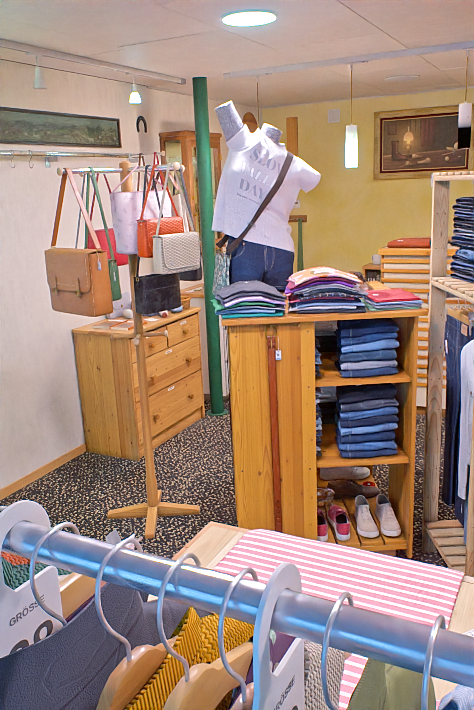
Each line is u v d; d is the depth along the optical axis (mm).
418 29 3336
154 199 3110
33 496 3870
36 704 454
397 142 6016
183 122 5289
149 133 4889
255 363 2721
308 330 2694
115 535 661
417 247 4593
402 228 6194
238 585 399
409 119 5920
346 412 2859
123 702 453
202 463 4221
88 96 4262
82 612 497
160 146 5013
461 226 2654
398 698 494
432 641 339
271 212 3022
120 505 3712
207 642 552
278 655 570
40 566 675
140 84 4697
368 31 3330
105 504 3732
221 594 398
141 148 4815
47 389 4132
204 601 403
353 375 2798
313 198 6519
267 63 4109
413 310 2678
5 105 3661
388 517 3053
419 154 5954
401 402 2952
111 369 4214
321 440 3119
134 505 3591
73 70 4024
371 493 3378
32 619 507
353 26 3205
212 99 5652
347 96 5968
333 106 6212
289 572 399
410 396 2805
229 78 4404
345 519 3133
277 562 1449
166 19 2906
